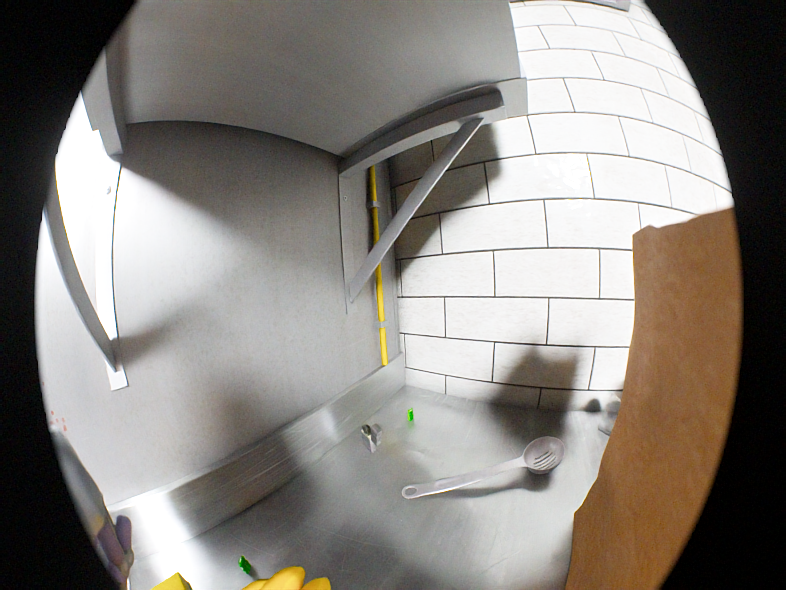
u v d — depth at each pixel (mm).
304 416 378
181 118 130
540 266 411
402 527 242
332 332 457
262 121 237
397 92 245
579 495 175
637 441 65
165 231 165
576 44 165
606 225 280
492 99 227
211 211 229
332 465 376
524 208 413
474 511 244
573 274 358
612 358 298
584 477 198
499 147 418
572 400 377
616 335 289
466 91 233
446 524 235
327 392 442
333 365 458
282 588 98
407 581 158
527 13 214
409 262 638
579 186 309
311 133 314
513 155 402
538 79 295
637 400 81
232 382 267
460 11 103
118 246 93
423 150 549
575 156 297
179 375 189
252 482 257
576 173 307
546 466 265
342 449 424
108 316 82
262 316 319
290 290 367
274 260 336
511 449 345
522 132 371
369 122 316
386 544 216
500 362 504
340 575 166
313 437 384
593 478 183
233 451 251
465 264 533
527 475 271
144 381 134
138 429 109
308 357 402
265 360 323
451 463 356
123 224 96
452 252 553
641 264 90
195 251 213
